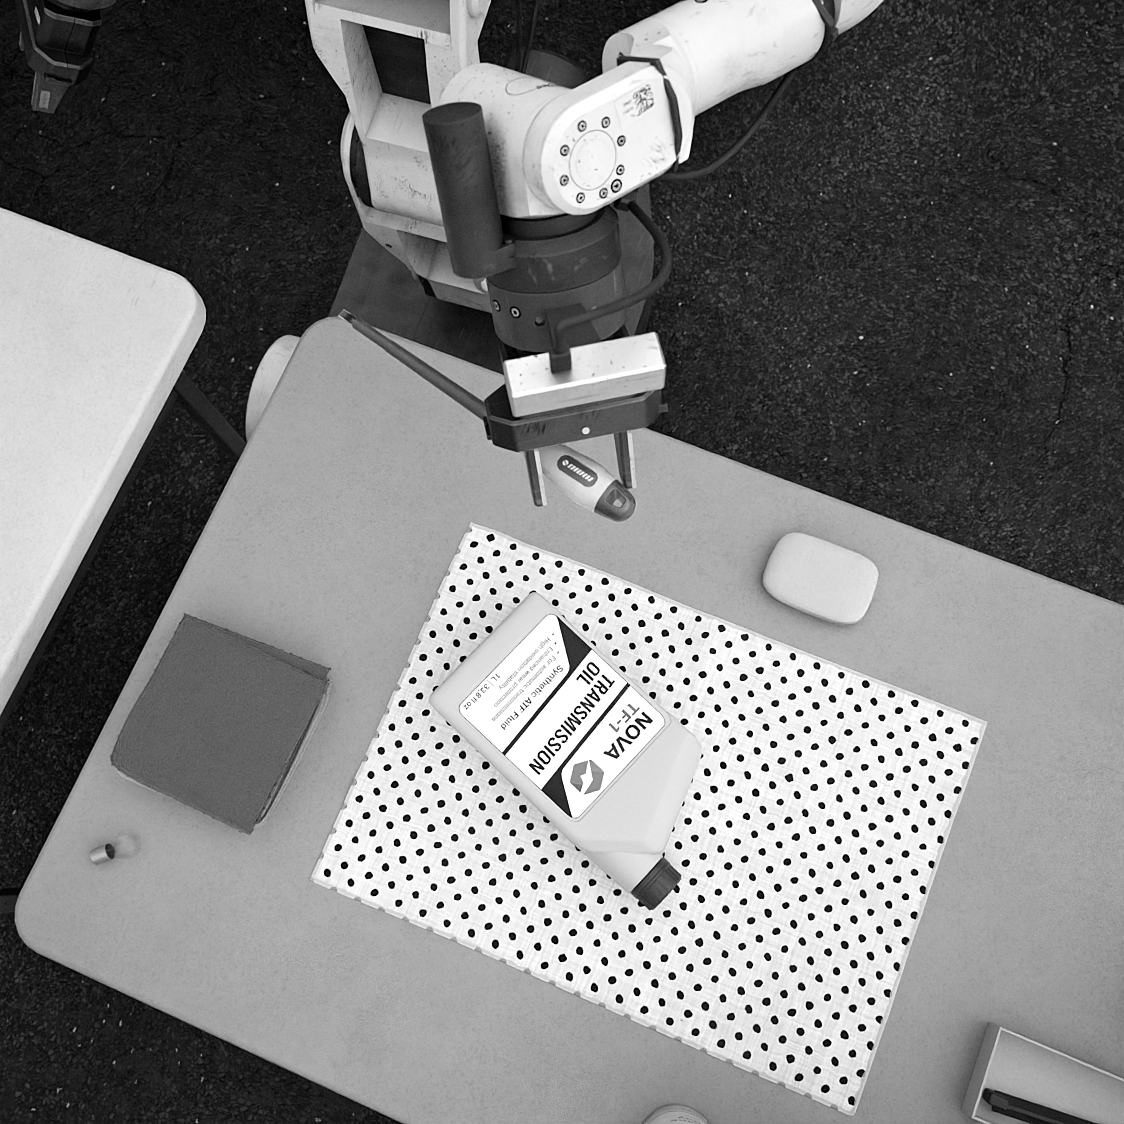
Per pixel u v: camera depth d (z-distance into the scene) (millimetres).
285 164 2102
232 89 2145
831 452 1930
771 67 766
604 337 769
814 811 1070
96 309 1224
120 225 2085
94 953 1066
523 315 753
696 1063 1023
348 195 2082
